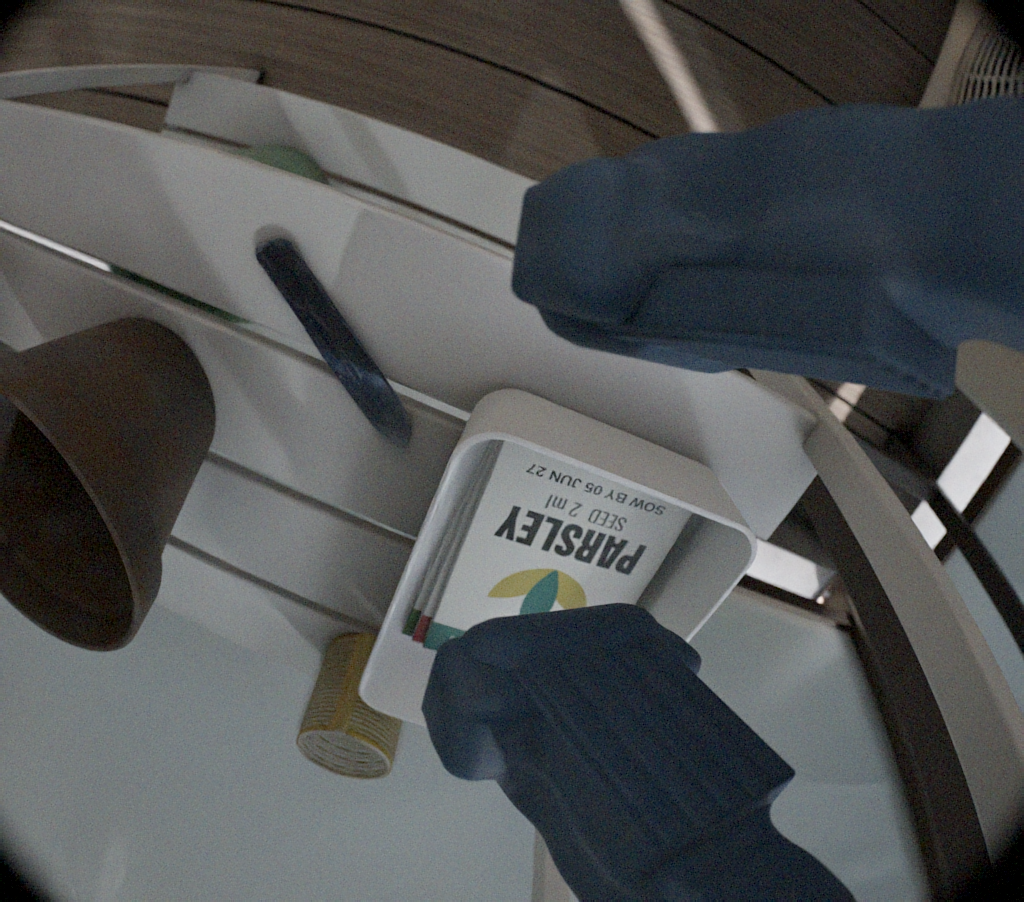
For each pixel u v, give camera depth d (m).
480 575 0.231
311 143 0.448
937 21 0.420
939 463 0.634
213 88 0.419
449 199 0.469
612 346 0.062
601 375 0.205
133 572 0.140
